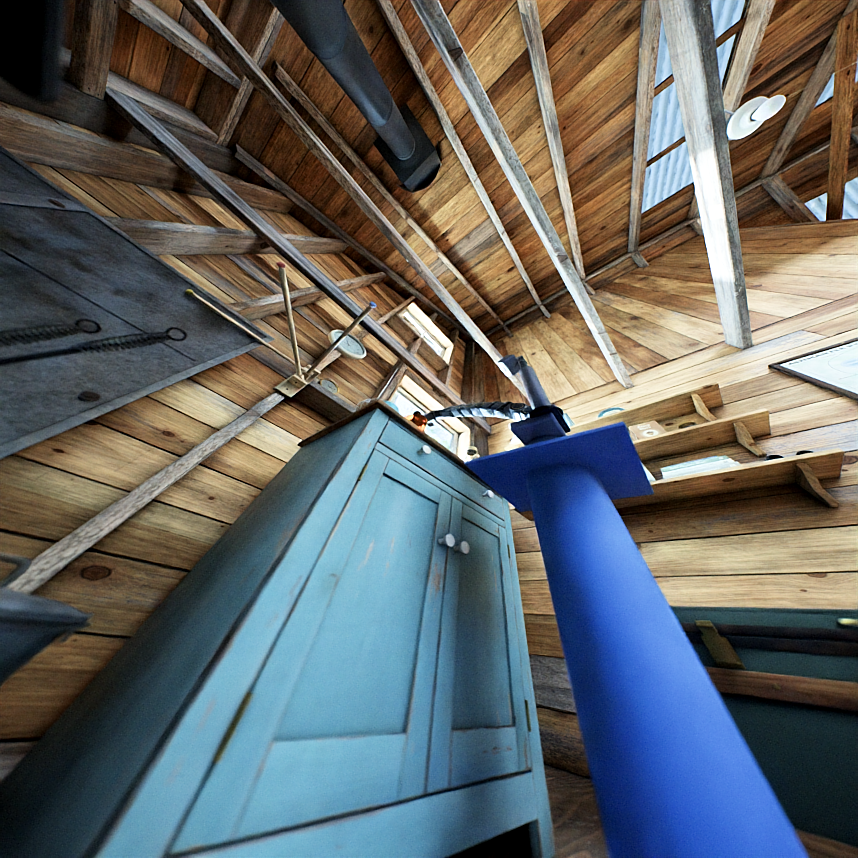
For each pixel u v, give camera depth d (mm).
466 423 2238
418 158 1790
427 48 1518
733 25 1722
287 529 433
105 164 1040
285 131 1705
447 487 771
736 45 1810
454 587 577
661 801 235
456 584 586
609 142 2185
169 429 793
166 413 809
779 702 455
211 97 1460
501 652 589
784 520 945
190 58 1307
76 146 938
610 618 347
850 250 1687
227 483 831
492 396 3010
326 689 330
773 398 1278
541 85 1708
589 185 2491
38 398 518
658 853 220
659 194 2784
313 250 2045
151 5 1061
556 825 519
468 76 952
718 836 214
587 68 1743
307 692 315
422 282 3151
